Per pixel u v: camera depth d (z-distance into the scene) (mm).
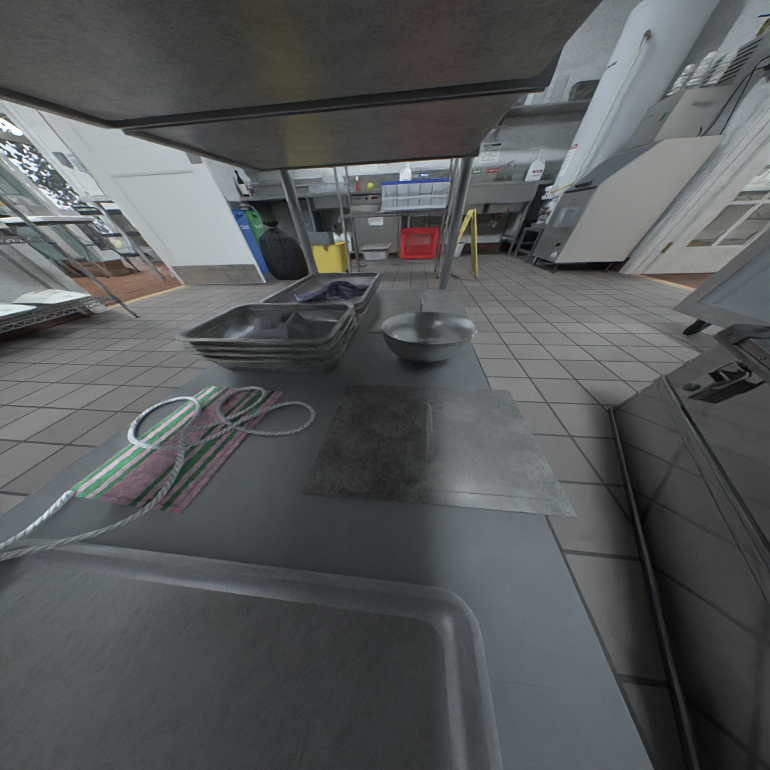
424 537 233
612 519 430
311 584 184
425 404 357
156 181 1627
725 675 245
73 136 1456
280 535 239
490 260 2922
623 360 881
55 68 226
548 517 437
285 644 168
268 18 181
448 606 172
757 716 216
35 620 183
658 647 303
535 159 2767
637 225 1795
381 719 141
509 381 796
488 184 2533
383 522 246
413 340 562
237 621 178
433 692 149
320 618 178
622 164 1592
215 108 315
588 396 717
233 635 172
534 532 233
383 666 158
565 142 2633
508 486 268
